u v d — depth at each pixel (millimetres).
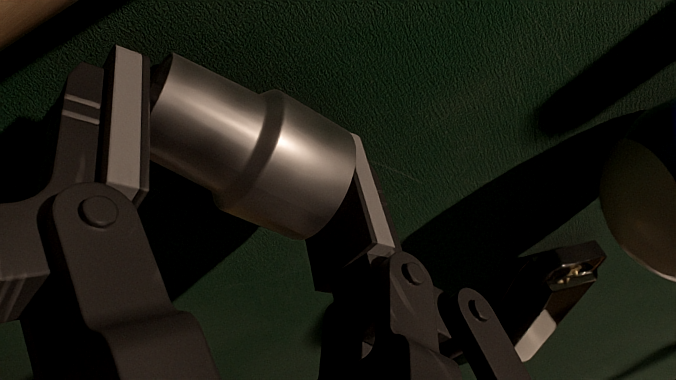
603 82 154
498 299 255
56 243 73
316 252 129
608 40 141
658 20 140
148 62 106
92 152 90
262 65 123
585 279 218
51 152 90
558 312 235
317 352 256
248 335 227
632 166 148
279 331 230
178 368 65
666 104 152
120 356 62
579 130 168
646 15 137
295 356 254
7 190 135
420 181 170
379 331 102
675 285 295
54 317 85
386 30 123
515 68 142
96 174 88
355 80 133
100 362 64
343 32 121
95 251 74
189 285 187
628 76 154
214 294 195
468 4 123
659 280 284
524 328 255
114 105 94
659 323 342
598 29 138
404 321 103
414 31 125
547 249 226
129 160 88
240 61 121
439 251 208
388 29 123
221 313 207
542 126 163
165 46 114
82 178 86
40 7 84
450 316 117
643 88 159
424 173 168
